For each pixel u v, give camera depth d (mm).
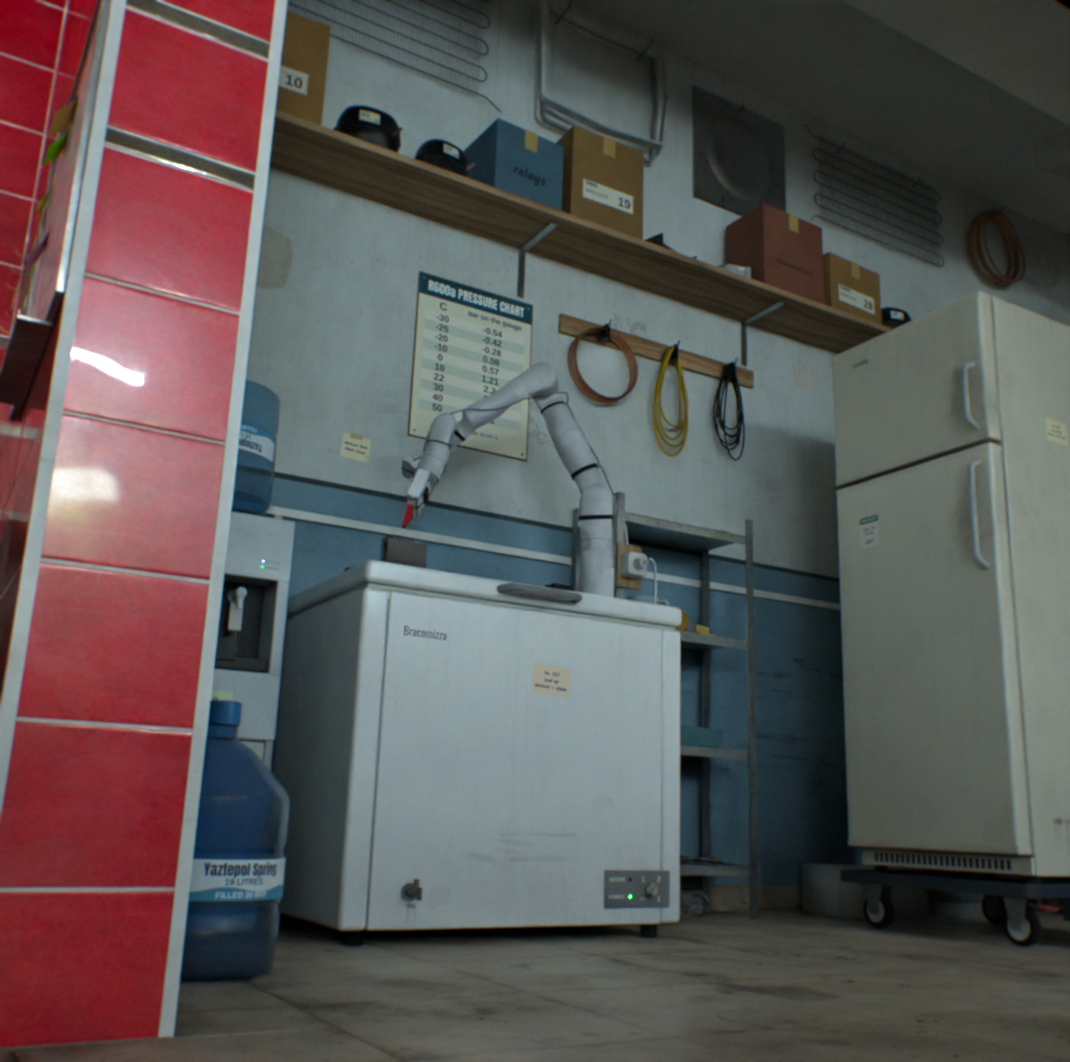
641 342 3972
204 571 1513
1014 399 3217
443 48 3793
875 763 3288
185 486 1523
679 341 3966
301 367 3280
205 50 1671
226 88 1677
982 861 2983
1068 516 3241
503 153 3518
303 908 2533
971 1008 1823
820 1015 1706
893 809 3203
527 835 2608
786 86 4577
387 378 3423
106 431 1482
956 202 5190
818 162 4720
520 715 2663
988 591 3039
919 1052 1447
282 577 2671
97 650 1421
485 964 2158
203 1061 1258
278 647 2631
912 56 4374
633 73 4247
